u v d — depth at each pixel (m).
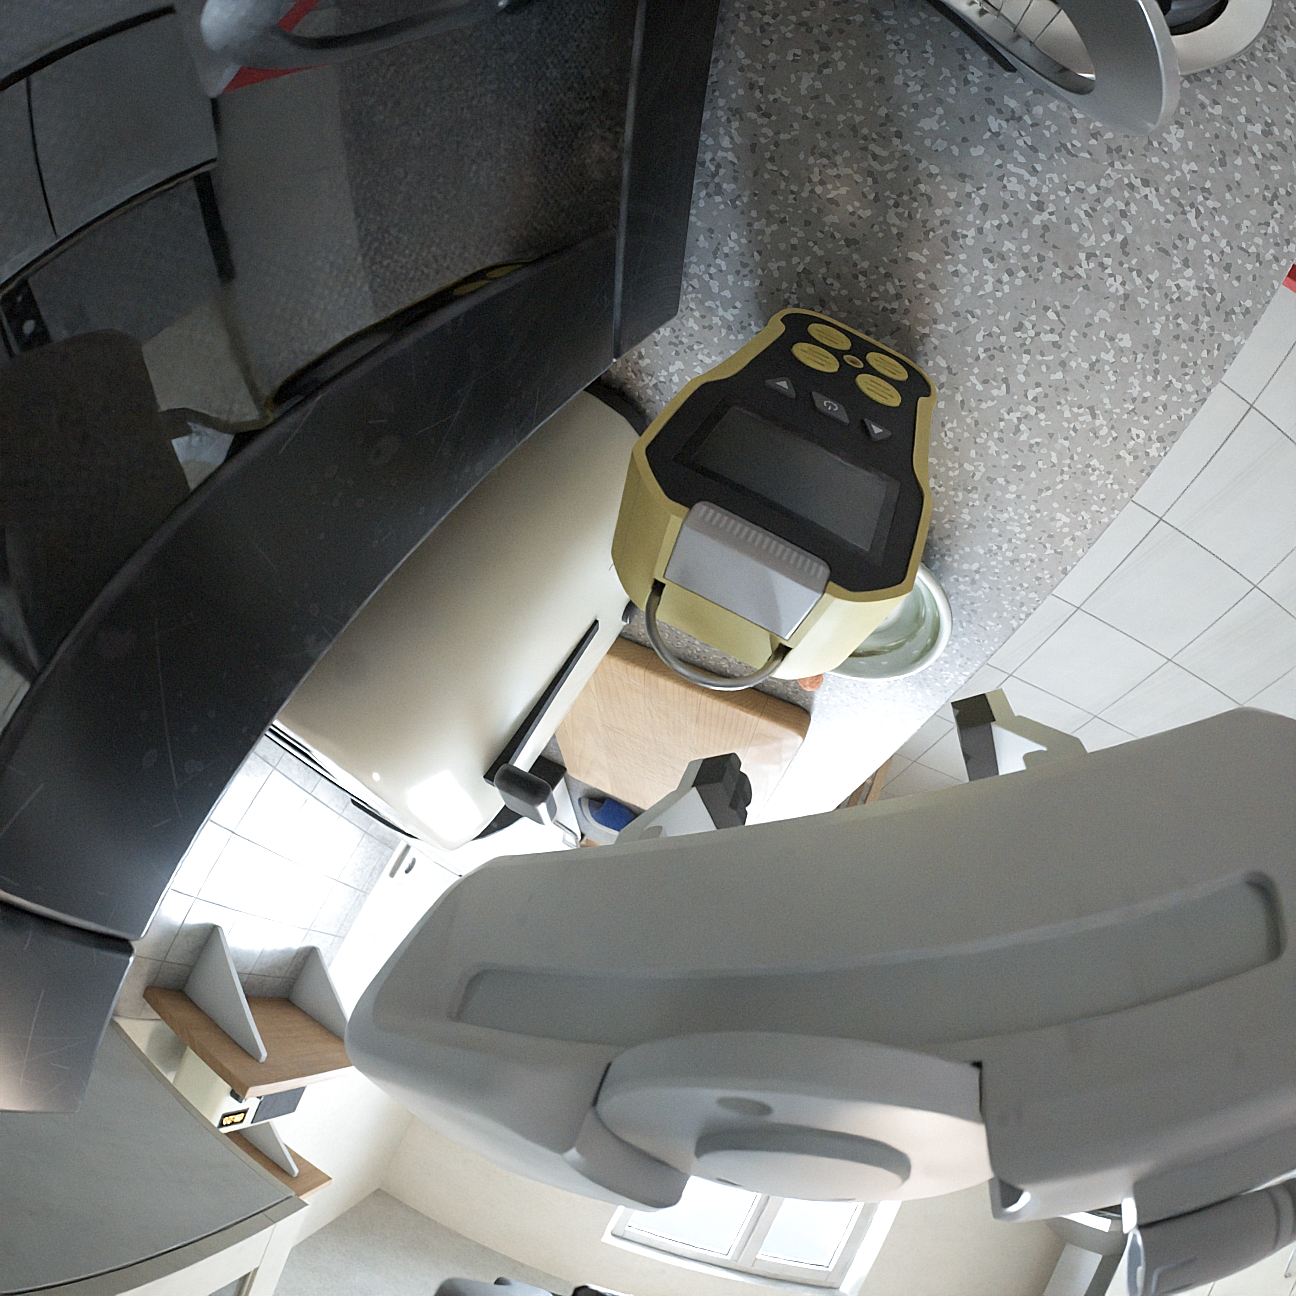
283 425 0.061
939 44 0.077
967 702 0.135
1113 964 0.055
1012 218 0.114
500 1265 1.227
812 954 0.078
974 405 0.172
